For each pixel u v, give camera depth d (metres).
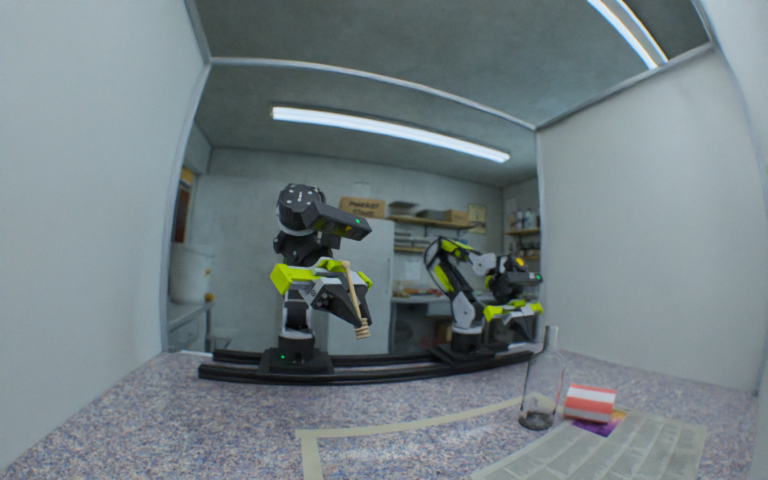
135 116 0.405
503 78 1.534
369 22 1.184
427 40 1.298
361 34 1.281
